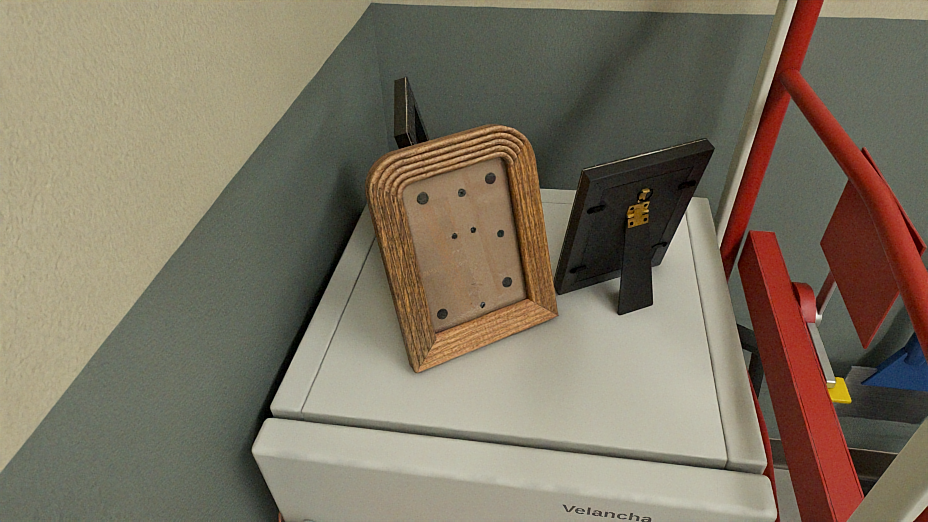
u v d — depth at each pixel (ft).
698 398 2.034
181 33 1.624
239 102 1.943
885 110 3.055
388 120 3.542
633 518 1.854
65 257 1.302
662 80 3.138
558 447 1.964
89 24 1.312
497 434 1.973
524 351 2.220
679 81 3.127
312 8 2.426
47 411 1.290
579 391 2.077
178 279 1.705
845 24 2.834
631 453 1.922
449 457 1.913
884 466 4.798
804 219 3.522
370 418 2.036
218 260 1.901
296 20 2.294
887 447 4.667
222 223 1.906
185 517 1.843
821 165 3.295
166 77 1.579
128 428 1.551
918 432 1.305
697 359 2.156
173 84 1.610
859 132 3.147
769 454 2.600
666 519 1.827
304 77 2.407
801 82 2.405
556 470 1.863
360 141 3.143
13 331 1.191
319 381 2.160
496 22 3.084
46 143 1.229
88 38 1.313
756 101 2.614
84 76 1.311
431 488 1.932
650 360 2.163
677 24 2.952
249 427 2.203
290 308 2.465
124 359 1.514
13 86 1.145
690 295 2.393
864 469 4.861
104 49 1.361
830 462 2.079
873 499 1.454
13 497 1.224
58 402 1.318
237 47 1.904
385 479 1.942
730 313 2.313
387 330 2.328
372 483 1.971
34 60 1.185
